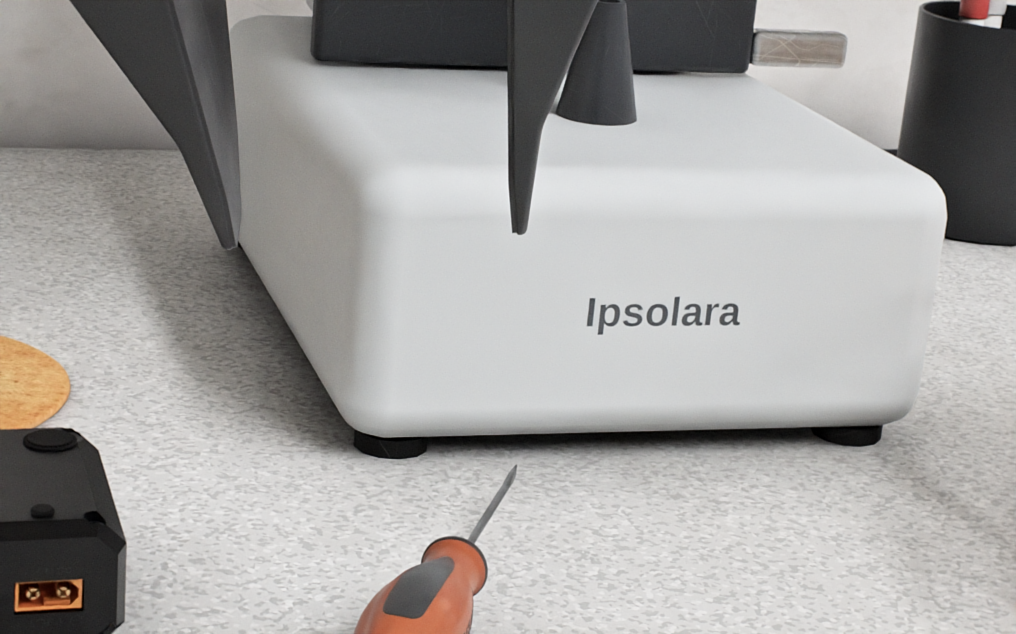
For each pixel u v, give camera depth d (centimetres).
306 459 65.8
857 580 60.8
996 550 63.7
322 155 68.0
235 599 56.1
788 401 68.8
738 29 80.0
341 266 65.0
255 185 78.6
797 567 61.3
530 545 61.1
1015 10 101.7
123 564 51.9
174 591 56.2
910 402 70.5
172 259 84.4
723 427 69.0
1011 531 65.3
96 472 55.0
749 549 62.2
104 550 51.2
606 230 65.0
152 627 54.1
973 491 68.2
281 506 62.2
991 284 91.5
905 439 72.2
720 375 67.8
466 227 63.7
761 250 66.7
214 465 64.7
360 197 63.5
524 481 65.6
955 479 69.0
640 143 69.0
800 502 66.0
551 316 65.4
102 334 75.2
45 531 50.9
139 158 99.1
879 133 113.0
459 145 66.5
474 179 63.8
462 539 55.6
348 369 65.0
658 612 57.6
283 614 55.5
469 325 64.7
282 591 56.8
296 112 72.3
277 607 55.9
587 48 70.9
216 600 55.9
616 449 68.9
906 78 112.4
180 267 83.5
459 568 54.3
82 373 71.2
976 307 88.0
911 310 69.0
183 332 76.1
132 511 60.9
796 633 57.1
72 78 99.9
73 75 99.9
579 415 66.9
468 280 64.2
